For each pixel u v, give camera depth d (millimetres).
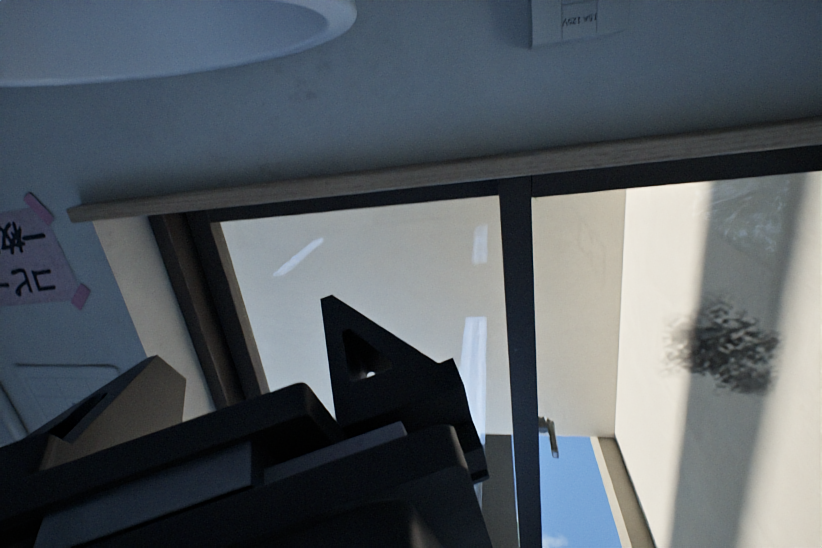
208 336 725
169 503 73
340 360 114
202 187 510
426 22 398
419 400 100
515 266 572
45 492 77
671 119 387
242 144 479
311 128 457
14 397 736
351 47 419
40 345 672
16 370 700
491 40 393
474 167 409
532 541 754
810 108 364
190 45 387
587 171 510
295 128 460
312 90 442
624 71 381
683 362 587
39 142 532
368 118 441
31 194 565
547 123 409
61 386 697
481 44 396
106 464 78
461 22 392
